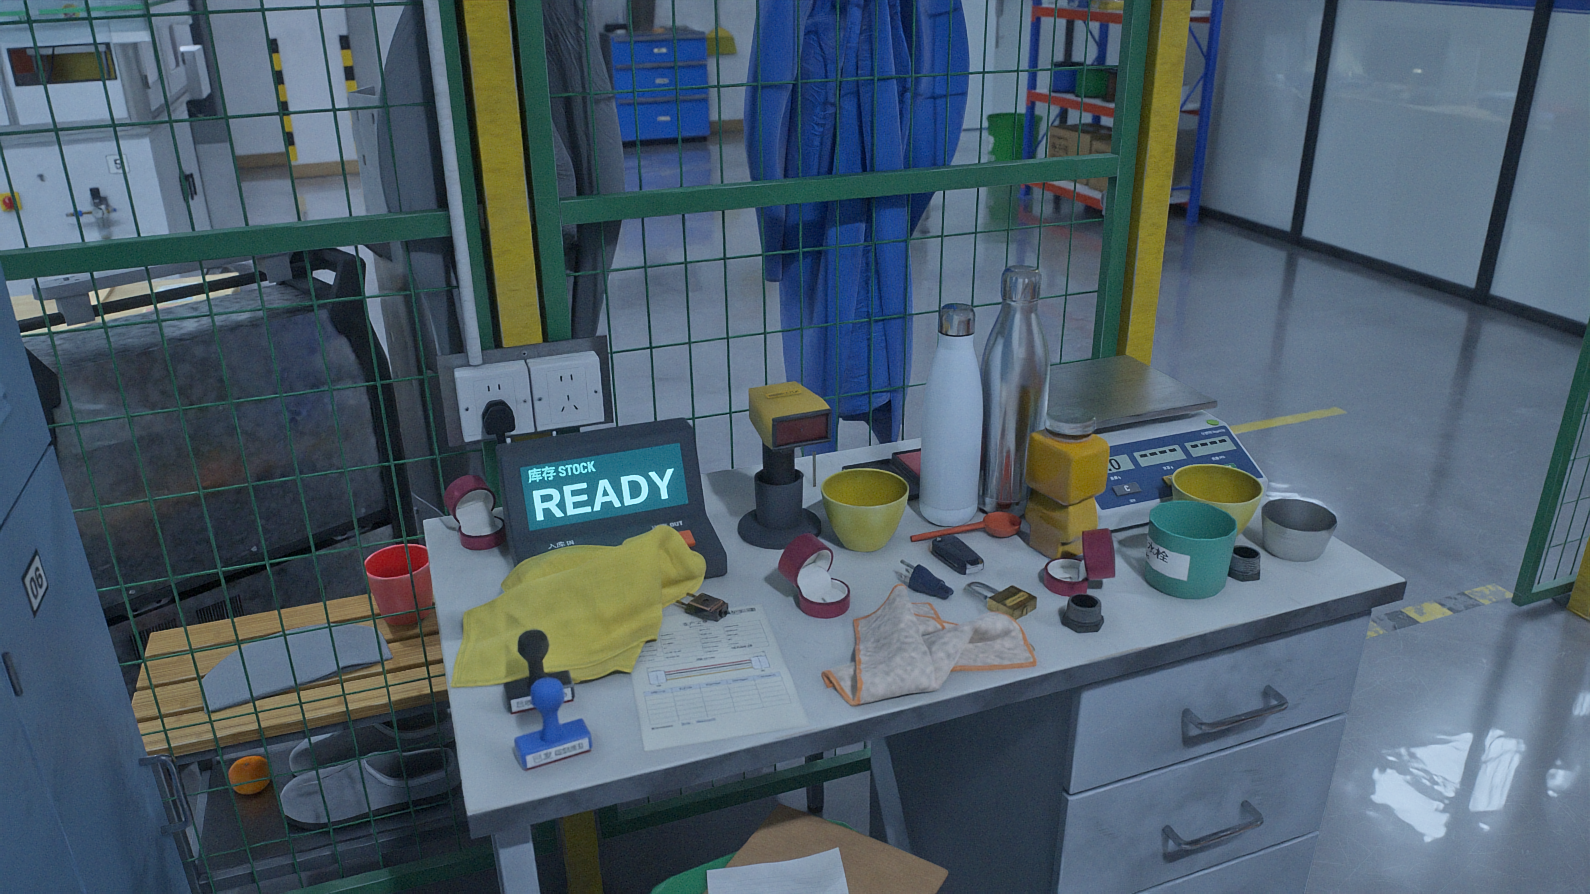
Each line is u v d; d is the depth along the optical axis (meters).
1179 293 4.840
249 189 7.309
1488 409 3.609
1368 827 1.904
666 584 1.207
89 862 1.030
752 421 1.273
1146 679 1.157
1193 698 1.194
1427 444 3.362
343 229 1.282
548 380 1.383
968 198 6.685
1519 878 1.786
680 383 3.910
